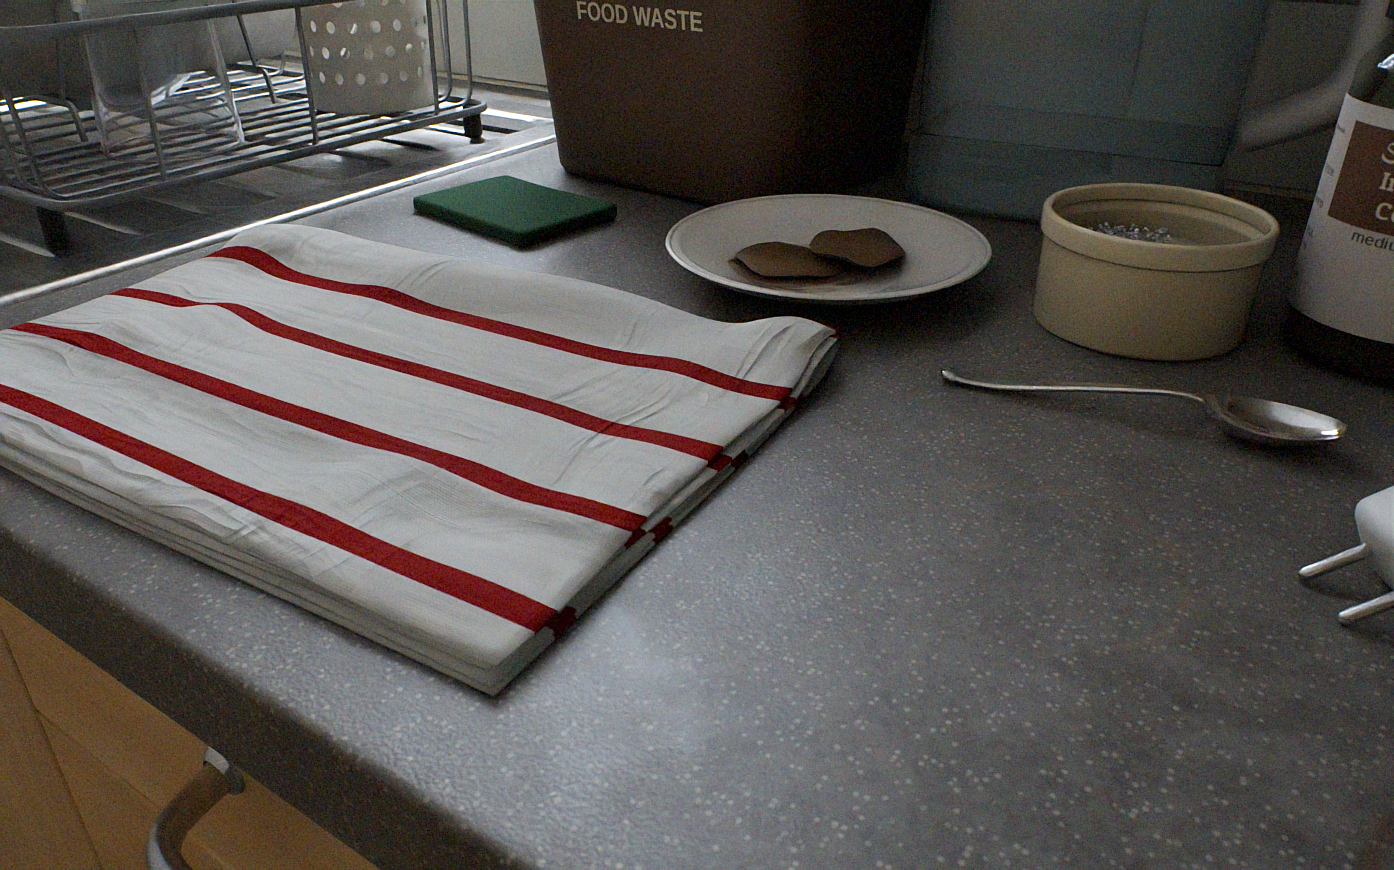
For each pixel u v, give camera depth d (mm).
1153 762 229
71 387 383
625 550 294
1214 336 405
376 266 482
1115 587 284
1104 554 297
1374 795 220
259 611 278
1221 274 391
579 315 428
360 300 458
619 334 416
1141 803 219
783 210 537
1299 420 354
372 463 325
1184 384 392
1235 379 396
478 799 221
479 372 393
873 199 539
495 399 373
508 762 230
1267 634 266
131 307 453
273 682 254
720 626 271
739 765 229
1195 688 249
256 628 272
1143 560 295
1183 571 290
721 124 563
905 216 523
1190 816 216
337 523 300
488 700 248
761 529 310
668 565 294
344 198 607
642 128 599
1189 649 261
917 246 500
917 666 257
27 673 487
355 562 283
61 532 311
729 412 358
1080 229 404
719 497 325
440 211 576
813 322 403
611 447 339
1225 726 238
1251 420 359
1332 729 237
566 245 540
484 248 536
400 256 486
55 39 635
